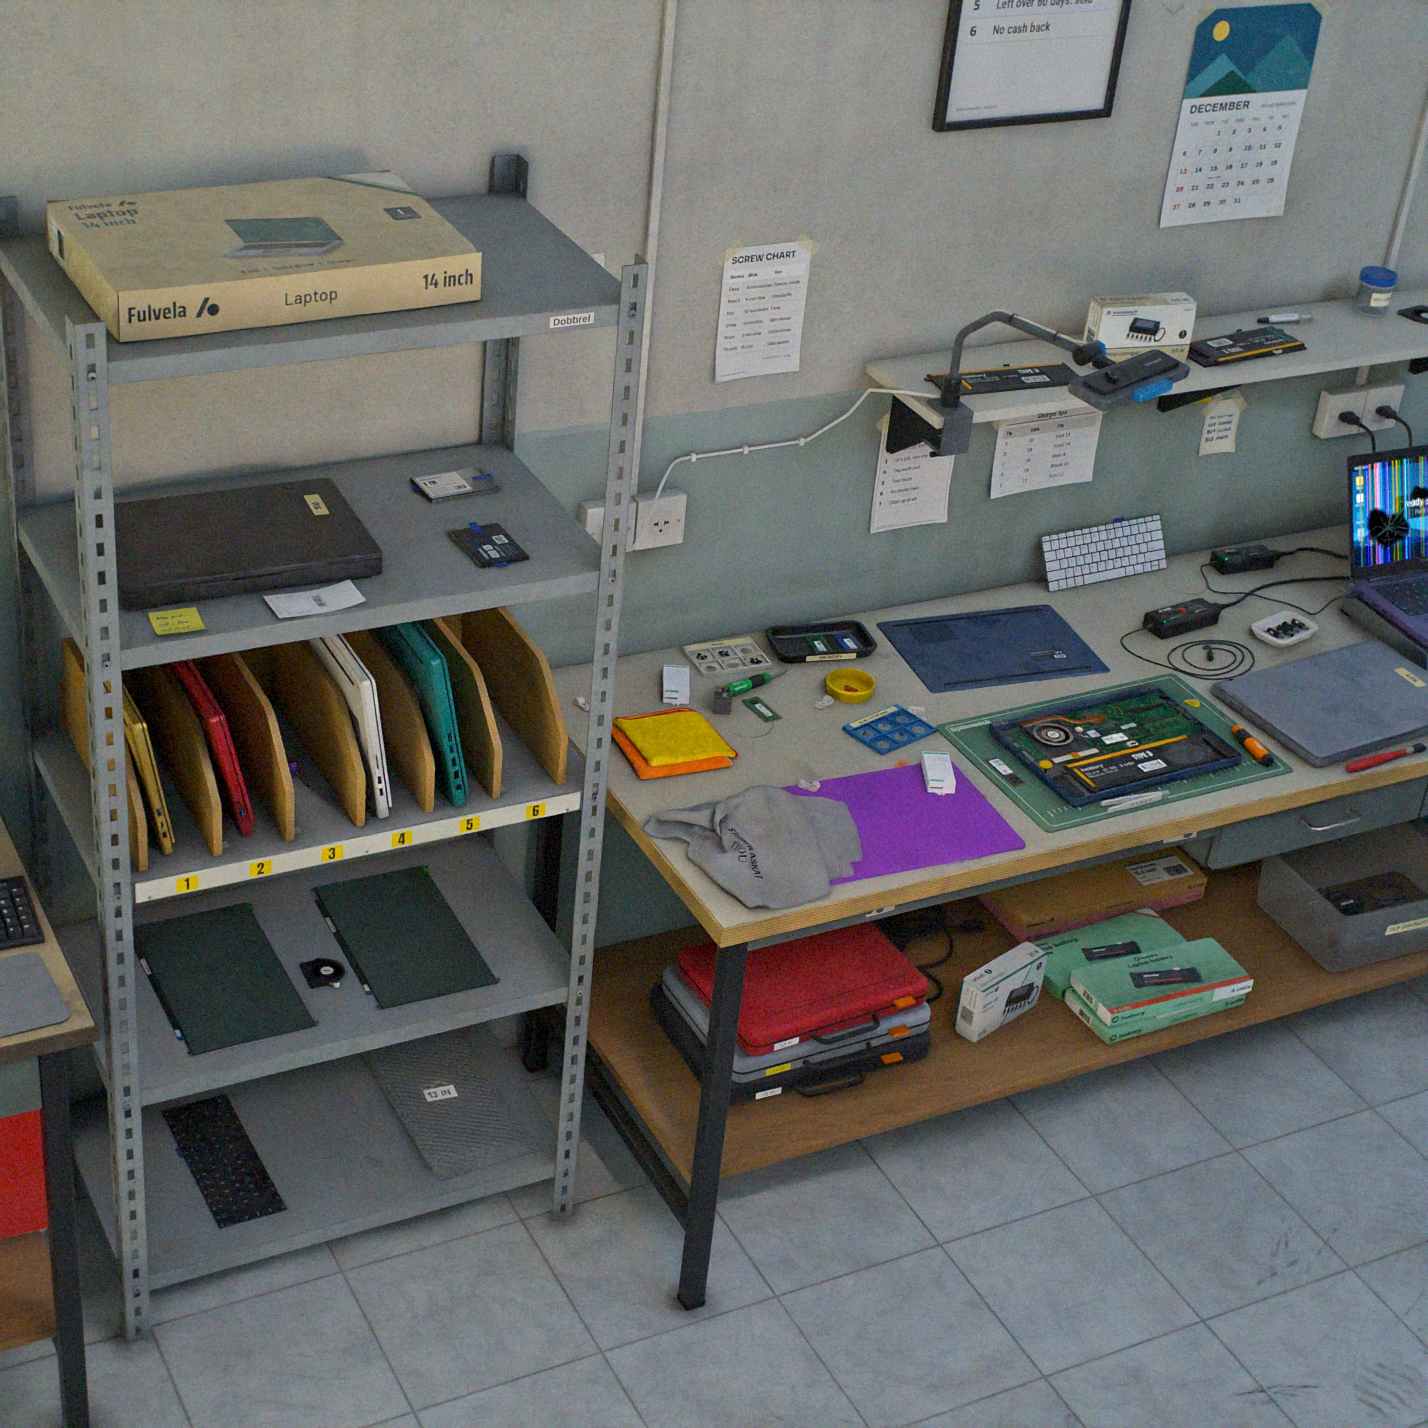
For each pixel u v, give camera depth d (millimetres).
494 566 3227
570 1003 3629
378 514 3323
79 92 3019
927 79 3588
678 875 3376
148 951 3589
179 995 3510
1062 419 4057
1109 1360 3709
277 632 3058
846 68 3514
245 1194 3675
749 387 3727
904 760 3675
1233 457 4293
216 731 3147
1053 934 4203
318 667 3336
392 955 3632
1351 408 4323
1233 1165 4112
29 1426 3422
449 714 3268
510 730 3541
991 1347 3710
